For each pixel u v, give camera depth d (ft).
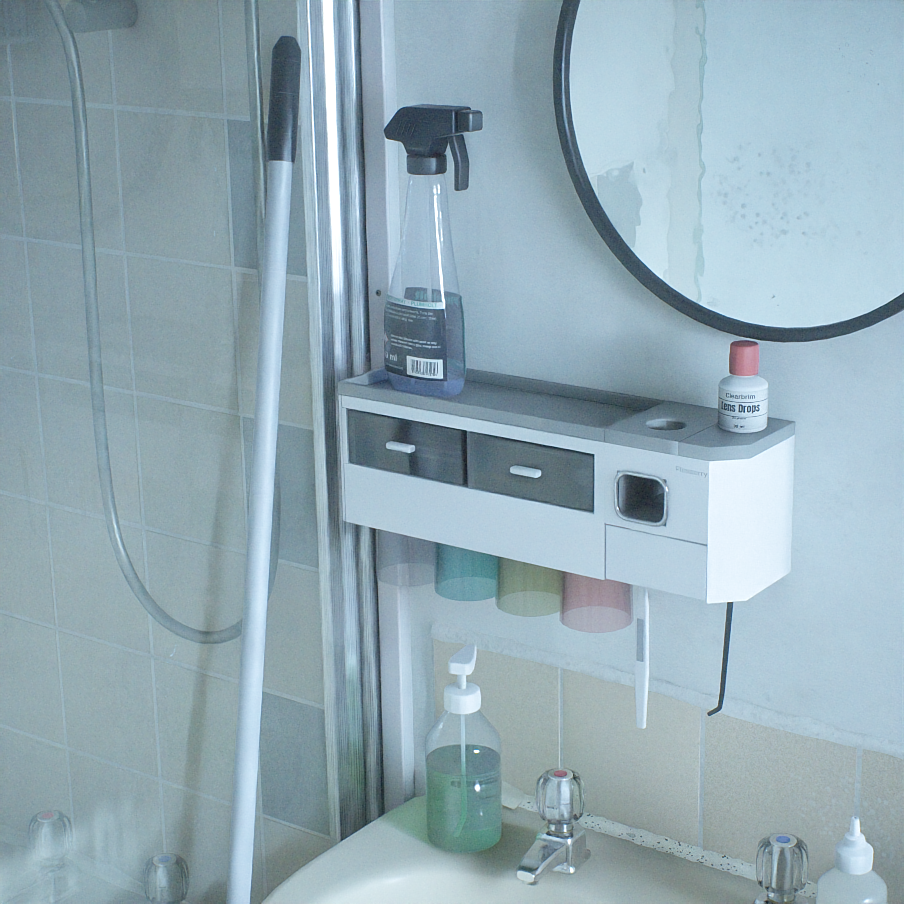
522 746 6.305
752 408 5.329
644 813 6.083
